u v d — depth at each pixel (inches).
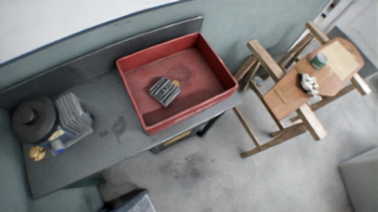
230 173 56.49
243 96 68.82
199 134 60.41
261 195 54.10
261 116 66.08
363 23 69.50
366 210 48.70
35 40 19.65
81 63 26.55
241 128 63.36
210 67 34.07
